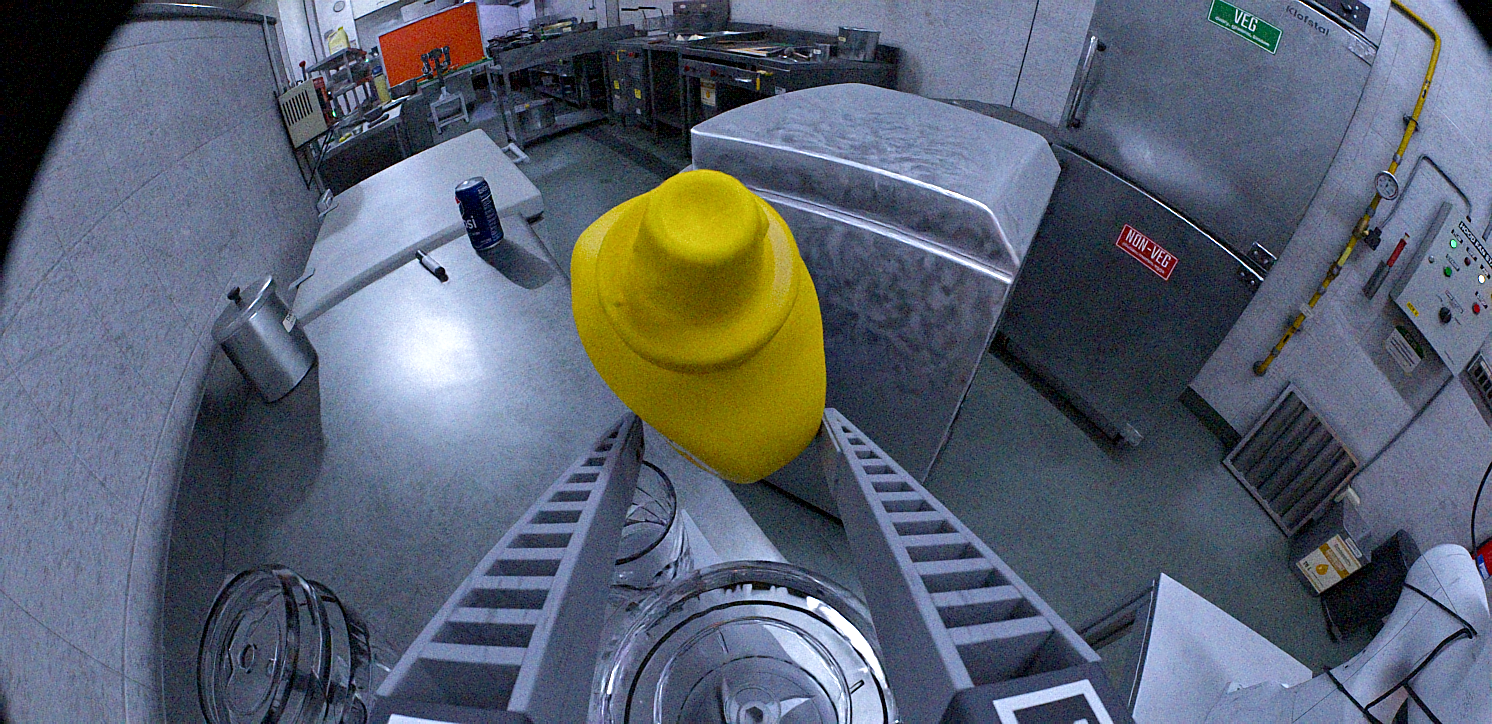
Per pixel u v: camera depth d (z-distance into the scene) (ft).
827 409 0.480
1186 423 5.844
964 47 5.485
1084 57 2.823
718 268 0.226
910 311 2.473
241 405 1.461
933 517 0.315
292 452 1.365
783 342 0.348
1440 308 1.722
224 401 1.301
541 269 2.012
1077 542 4.629
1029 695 0.188
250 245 1.762
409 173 3.191
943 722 0.203
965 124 2.787
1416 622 0.601
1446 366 1.906
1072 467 5.177
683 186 0.213
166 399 0.880
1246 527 4.887
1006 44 4.949
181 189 0.811
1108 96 2.927
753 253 0.238
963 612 0.246
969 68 5.707
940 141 2.404
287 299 2.360
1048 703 0.183
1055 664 0.225
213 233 1.251
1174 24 1.937
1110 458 5.308
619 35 9.357
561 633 0.224
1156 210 3.271
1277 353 4.218
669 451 1.455
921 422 3.049
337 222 2.706
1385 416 3.140
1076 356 4.955
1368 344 3.058
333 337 1.767
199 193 1.013
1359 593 3.567
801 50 6.268
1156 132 2.797
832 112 2.603
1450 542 2.426
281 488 1.269
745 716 0.724
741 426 0.377
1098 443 5.427
